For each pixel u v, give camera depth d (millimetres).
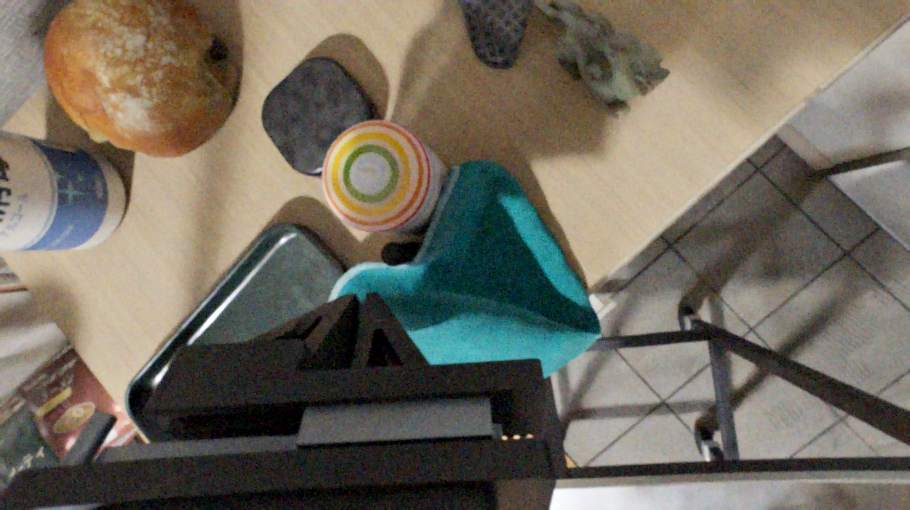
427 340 187
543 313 237
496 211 234
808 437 1076
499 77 250
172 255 281
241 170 274
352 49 264
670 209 235
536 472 74
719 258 1111
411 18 258
